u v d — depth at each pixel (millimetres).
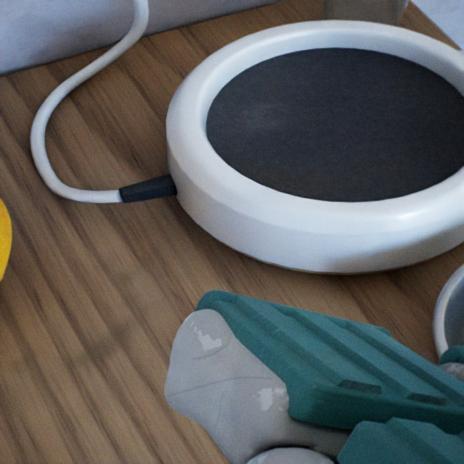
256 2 490
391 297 385
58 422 358
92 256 401
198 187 366
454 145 379
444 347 325
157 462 348
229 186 356
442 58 392
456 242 378
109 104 451
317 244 359
